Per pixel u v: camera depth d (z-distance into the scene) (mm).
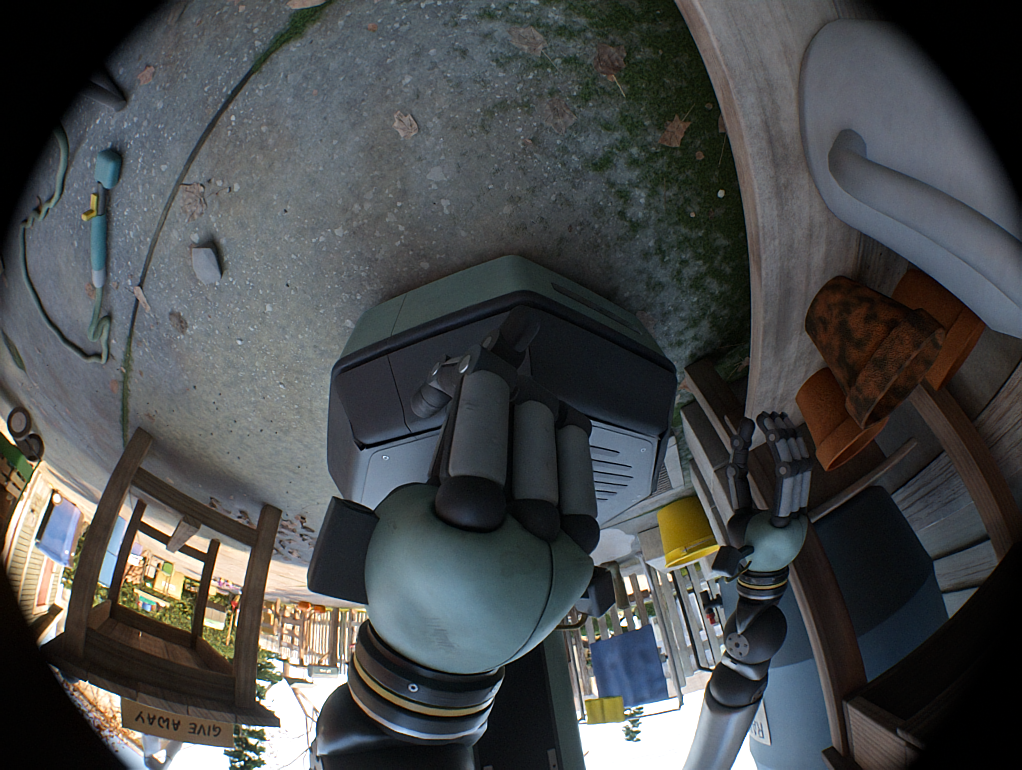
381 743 57
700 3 54
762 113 104
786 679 285
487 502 74
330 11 115
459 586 65
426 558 67
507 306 274
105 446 534
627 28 175
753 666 189
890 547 266
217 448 629
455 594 65
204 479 743
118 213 164
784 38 54
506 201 351
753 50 70
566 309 288
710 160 307
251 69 135
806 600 264
